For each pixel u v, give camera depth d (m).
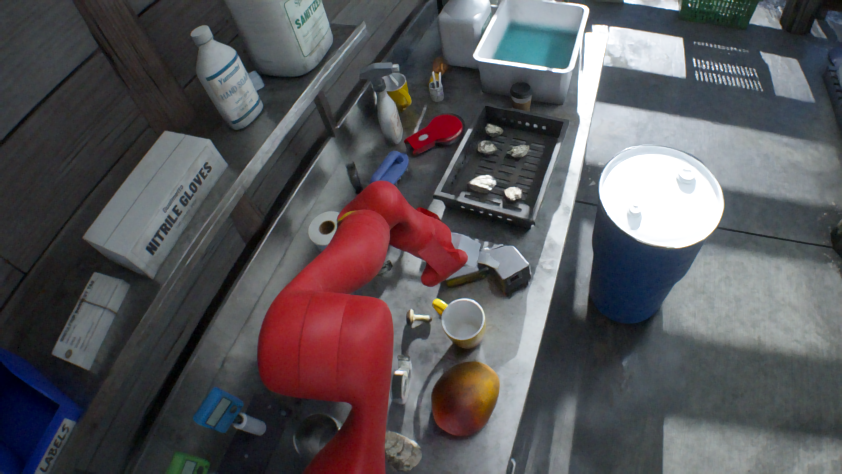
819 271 1.875
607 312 1.776
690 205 1.363
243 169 0.672
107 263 0.571
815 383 1.544
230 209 0.651
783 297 1.812
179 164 0.616
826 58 2.935
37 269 0.569
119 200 0.572
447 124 1.365
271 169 1.174
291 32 0.769
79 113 0.626
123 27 0.670
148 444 0.702
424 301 1.027
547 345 1.760
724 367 1.639
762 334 1.712
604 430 1.521
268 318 0.328
